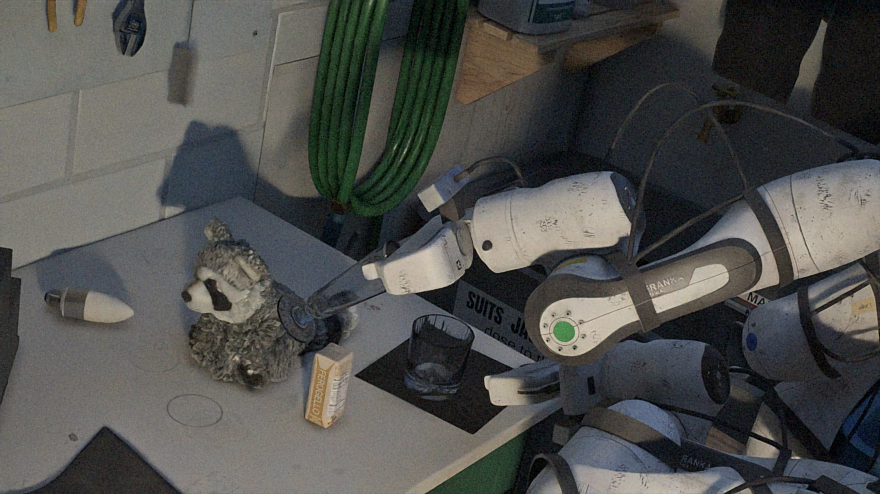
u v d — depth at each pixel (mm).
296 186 2454
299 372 1889
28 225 1967
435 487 1843
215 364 1829
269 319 1805
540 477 1322
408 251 1559
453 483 1884
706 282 1423
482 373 1978
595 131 3199
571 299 1451
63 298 1866
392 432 1807
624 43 2943
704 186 3062
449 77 2476
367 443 1774
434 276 1524
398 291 1536
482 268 2669
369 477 1710
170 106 2106
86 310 1868
